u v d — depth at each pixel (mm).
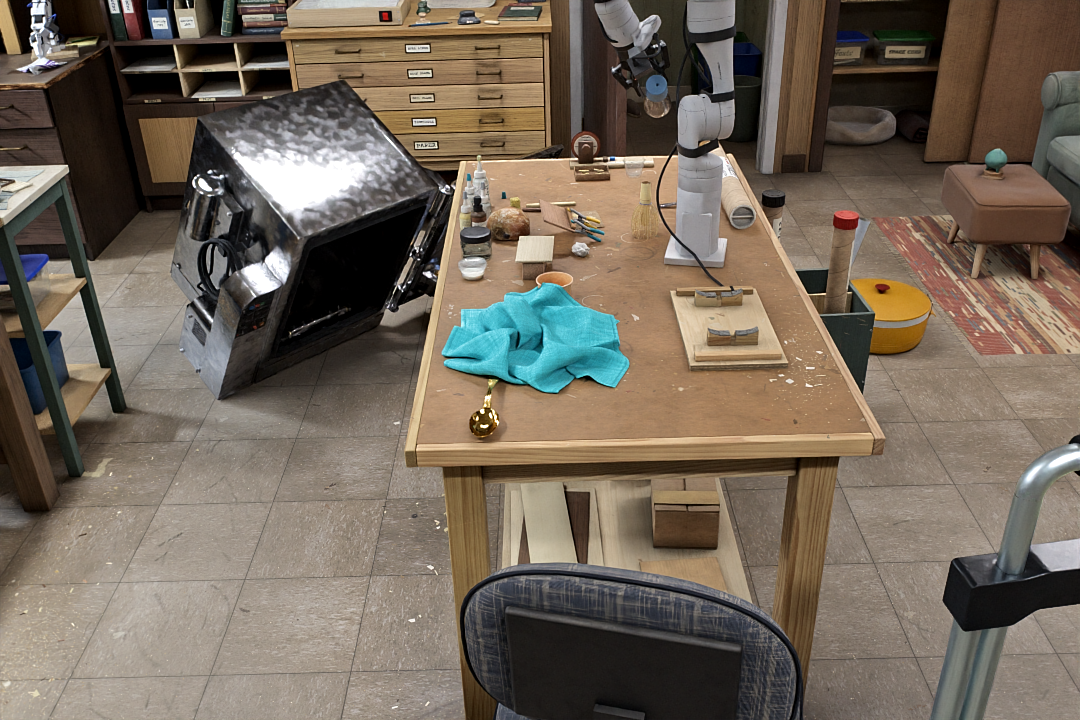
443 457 1578
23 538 2604
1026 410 3014
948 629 2248
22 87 3773
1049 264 3895
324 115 3035
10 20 4125
